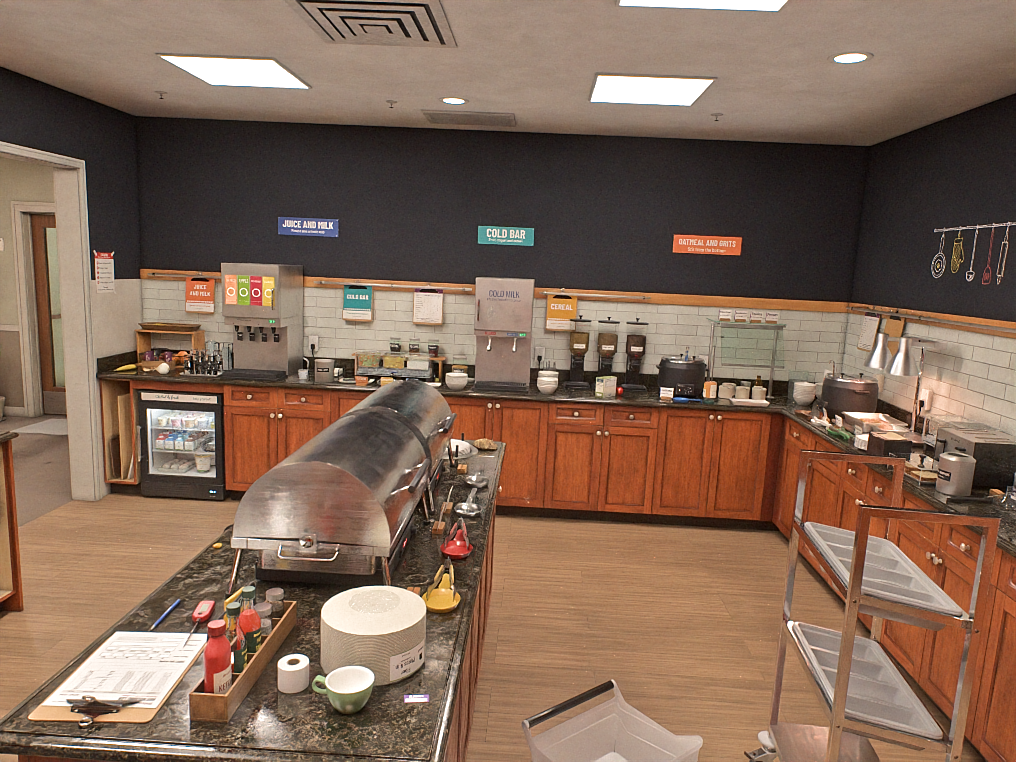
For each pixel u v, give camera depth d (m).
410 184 5.338
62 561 4.093
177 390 5.047
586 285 5.409
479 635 2.863
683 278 5.373
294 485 1.799
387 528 1.797
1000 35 2.769
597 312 5.431
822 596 4.098
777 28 2.806
